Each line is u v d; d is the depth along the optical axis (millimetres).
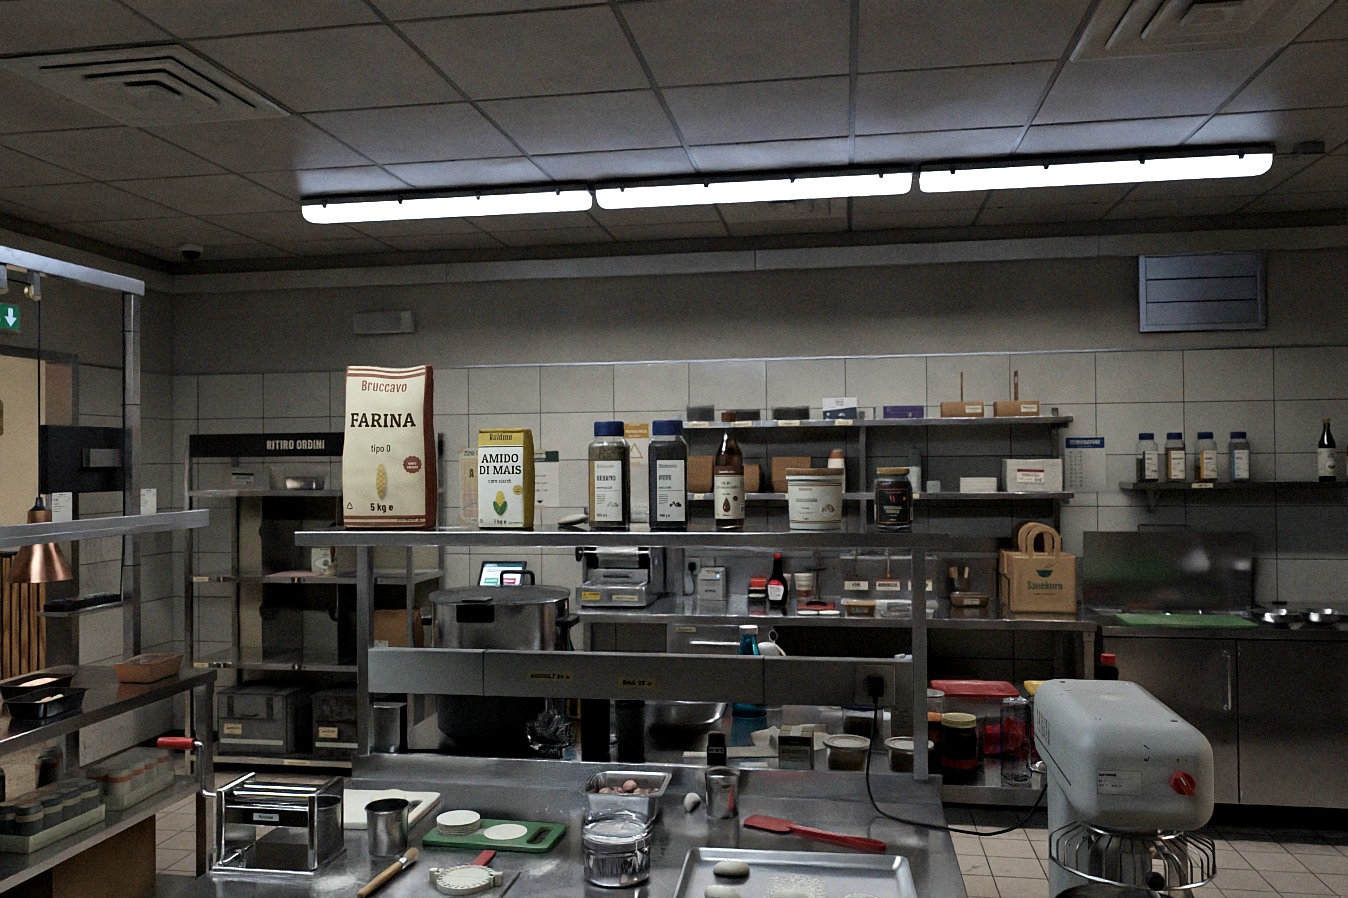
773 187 4083
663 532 2064
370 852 1958
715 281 5322
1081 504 5008
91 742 5176
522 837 2006
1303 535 4842
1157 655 4281
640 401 5377
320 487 5370
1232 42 2845
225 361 5778
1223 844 4210
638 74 3061
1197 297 4913
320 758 5209
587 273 5385
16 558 3073
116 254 5399
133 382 3513
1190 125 3582
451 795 2299
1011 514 5063
